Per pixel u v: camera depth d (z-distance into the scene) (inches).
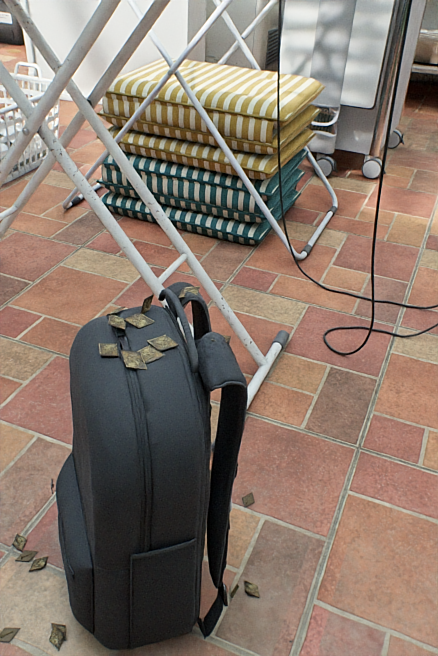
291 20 79.09
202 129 65.56
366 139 86.99
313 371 53.00
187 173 69.33
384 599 36.01
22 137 40.76
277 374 52.45
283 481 42.87
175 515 26.54
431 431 47.60
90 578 29.56
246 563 37.53
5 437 45.12
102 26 34.85
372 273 48.18
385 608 35.56
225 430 28.74
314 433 46.98
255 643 33.55
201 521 27.97
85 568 29.30
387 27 75.20
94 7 105.99
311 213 79.46
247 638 33.75
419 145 103.05
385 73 81.45
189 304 60.77
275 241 72.63
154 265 66.94
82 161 90.83
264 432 46.71
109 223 43.21
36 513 39.82
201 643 33.41
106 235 72.01
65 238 70.93
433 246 73.22
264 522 40.02
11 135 80.70
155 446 24.56
